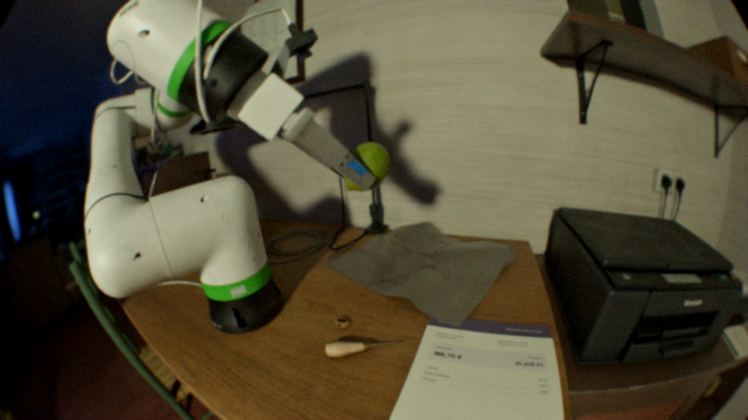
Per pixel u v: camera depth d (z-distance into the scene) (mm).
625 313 224
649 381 181
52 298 901
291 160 913
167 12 126
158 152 1066
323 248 704
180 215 287
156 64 148
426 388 272
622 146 462
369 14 621
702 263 169
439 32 574
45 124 1512
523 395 231
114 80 180
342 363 326
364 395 272
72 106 1766
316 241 755
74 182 3398
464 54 574
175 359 298
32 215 2220
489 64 558
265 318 403
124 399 686
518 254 581
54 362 594
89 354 852
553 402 206
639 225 351
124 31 110
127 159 312
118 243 218
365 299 472
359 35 659
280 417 236
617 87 412
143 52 134
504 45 519
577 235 399
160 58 145
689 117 292
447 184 724
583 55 390
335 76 738
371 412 247
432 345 343
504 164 639
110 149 281
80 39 754
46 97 1006
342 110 771
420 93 663
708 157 278
